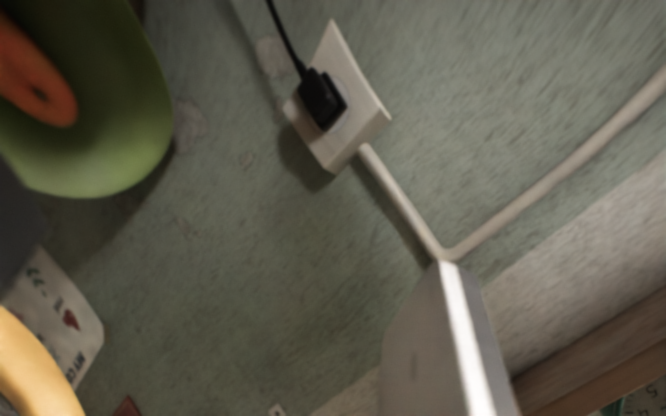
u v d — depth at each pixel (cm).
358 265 46.6
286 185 47.1
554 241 38.4
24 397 17.7
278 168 46.9
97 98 47.8
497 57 36.1
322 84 36.2
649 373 21.4
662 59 33.1
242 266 52.5
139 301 61.5
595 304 38.6
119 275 61.7
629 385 22.0
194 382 61.6
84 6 43.8
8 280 5.1
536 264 39.6
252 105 45.9
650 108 33.6
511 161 37.7
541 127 36.1
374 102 37.7
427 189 41.4
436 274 5.9
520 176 37.8
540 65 35.2
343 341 50.0
